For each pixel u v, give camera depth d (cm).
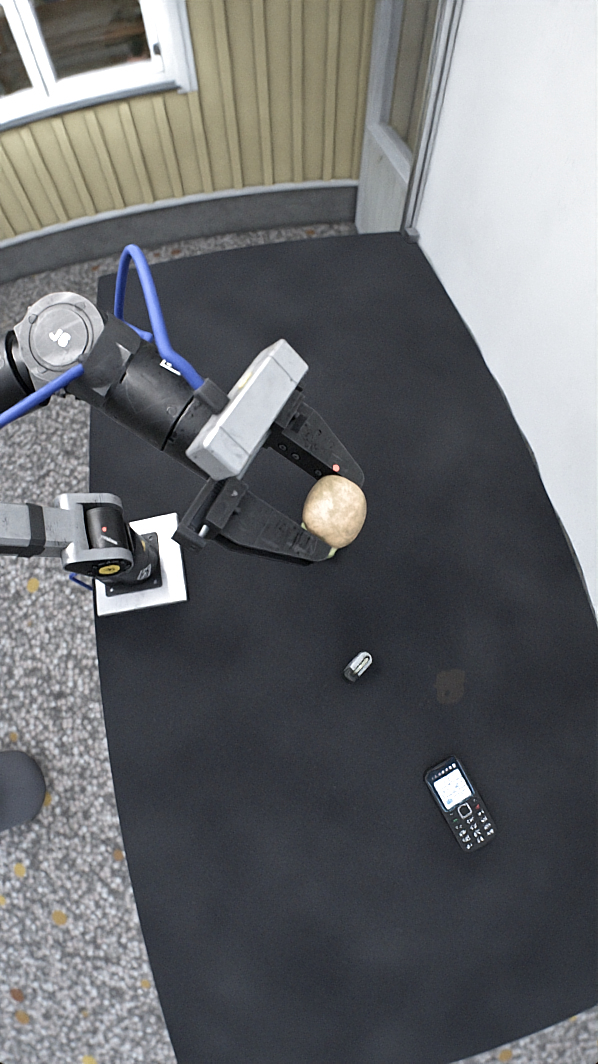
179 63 128.3
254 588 63.9
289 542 28.5
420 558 65.4
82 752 125.9
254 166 180.6
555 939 44.8
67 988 96.6
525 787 53.2
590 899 46.6
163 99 142.4
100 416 75.2
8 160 146.8
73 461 163.7
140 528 65.8
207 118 154.3
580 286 50.3
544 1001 41.2
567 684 58.2
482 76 51.5
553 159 46.0
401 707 57.8
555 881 48.0
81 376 23.9
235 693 58.6
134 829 51.7
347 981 44.1
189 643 61.1
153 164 169.6
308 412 31.4
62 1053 86.9
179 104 145.9
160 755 55.5
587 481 58.9
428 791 53.6
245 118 157.3
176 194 185.7
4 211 169.6
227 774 54.7
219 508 26.4
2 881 108.8
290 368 24.9
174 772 54.7
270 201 200.5
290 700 58.3
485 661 59.8
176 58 126.2
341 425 73.8
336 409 75.0
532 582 63.9
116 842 116.0
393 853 50.7
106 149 156.7
